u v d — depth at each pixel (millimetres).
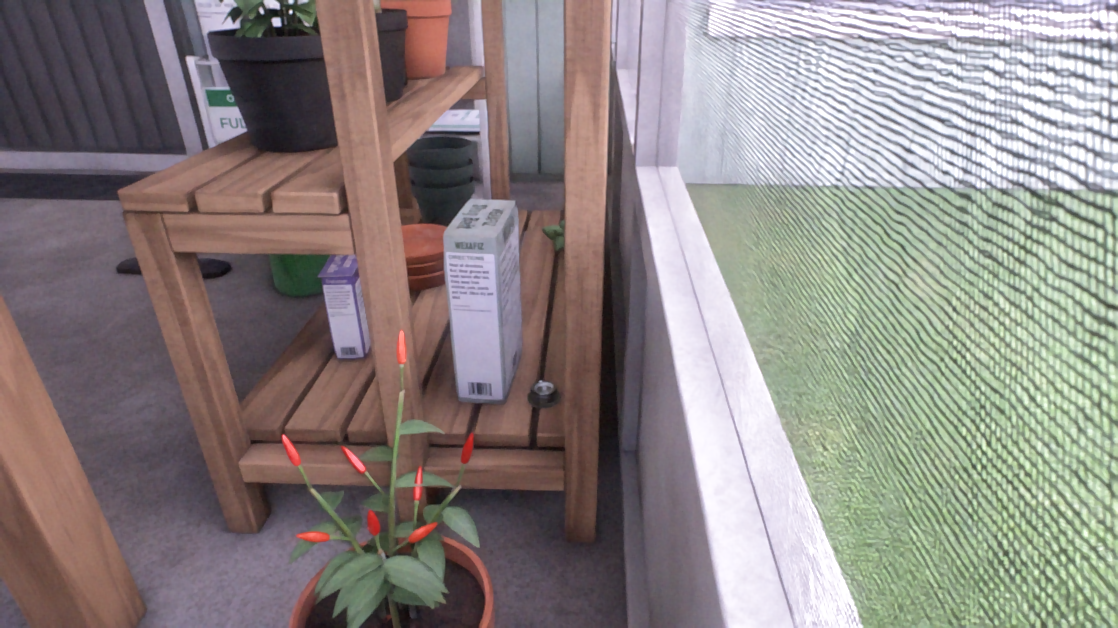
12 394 520
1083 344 87
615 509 822
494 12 1251
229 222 593
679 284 426
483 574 558
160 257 612
